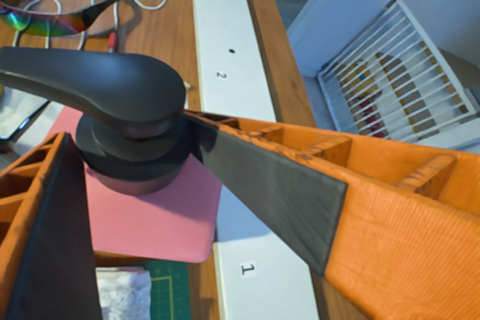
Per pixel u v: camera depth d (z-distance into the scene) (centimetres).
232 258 19.6
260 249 20.8
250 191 5.3
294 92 34.5
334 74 171.5
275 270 20.4
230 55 30.2
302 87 35.7
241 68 29.9
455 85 94.0
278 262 20.8
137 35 28.4
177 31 31.2
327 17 129.7
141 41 28.2
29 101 20.4
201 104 26.8
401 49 161.0
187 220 9.0
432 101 150.3
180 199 9.1
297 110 33.0
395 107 151.4
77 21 23.3
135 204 8.4
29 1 24.8
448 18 134.9
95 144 6.2
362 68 165.8
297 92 34.8
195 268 19.8
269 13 41.8
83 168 7.3
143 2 31.3
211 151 6.6
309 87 176.0
